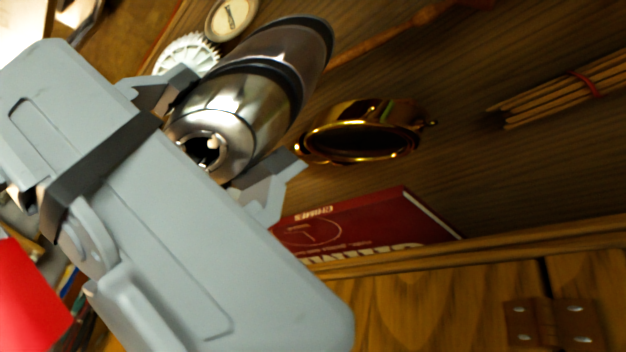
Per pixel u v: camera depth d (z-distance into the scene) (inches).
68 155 4.42
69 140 4.38
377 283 9.25
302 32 4.73
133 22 31.66
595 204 9.48
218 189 3.90
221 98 4.21
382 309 8.73
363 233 12.52
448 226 11.03
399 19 8.62
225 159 4.58
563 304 5.99
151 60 13.48
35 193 4.76
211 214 3.81
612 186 8.98
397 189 10.79
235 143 4.27
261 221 3.99
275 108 4.05
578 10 7.04
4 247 3.25
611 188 9.02
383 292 8.96
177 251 3.76
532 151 9.30
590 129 8.35
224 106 4.12
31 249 46.11
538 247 6.74
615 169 8.68
